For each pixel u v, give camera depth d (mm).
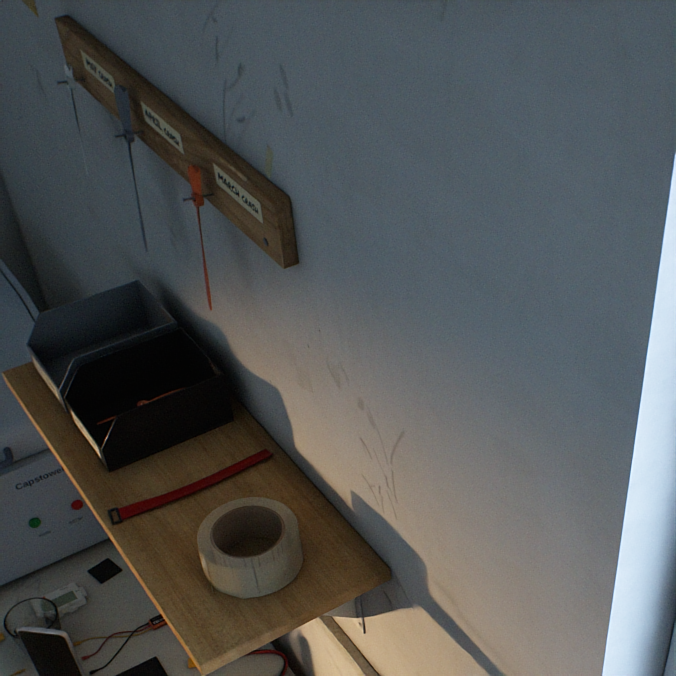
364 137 805
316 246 968
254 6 863
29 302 1825
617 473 717
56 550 1879
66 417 1362
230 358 1340
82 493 1268
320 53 805
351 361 1017
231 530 1188
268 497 1258
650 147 556
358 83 778
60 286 2068
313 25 796
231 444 1325
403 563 1140
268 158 970
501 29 615
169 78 1092
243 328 1245
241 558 1122
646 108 546
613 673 876
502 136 659
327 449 1184
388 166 794
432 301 829
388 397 981
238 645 1102
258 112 946
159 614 1816
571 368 708
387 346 934
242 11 885
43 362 1437
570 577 837
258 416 1348
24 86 1614
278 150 946
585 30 558
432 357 871
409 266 835
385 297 895
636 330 632
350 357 1014
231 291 1222
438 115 708
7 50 1604
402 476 1036
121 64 1176
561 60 584
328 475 1220
